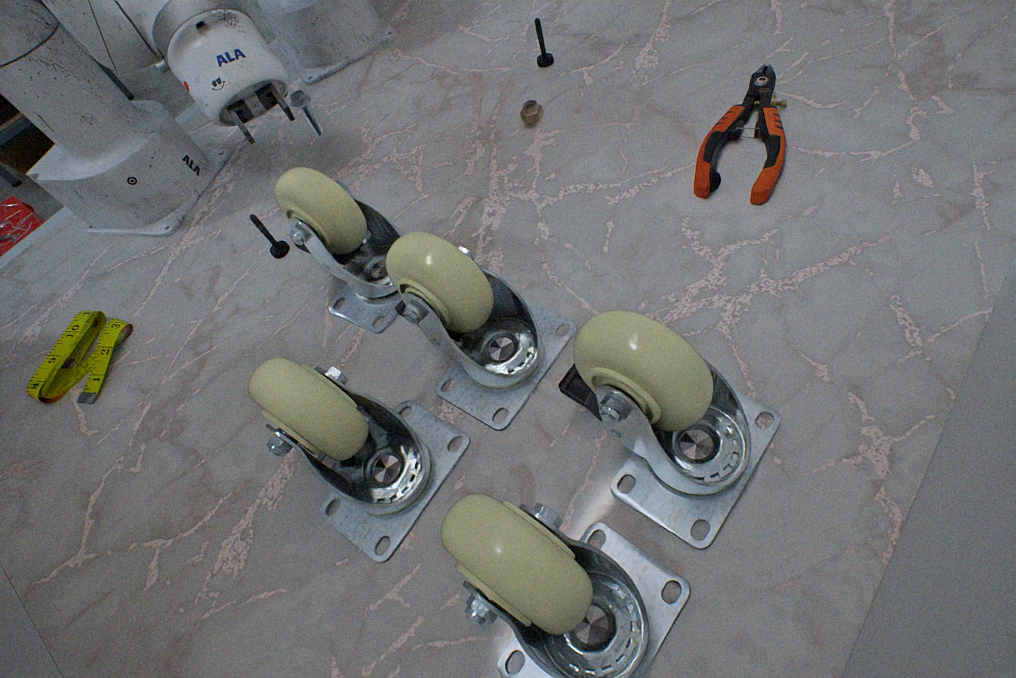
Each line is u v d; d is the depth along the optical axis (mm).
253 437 411
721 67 513
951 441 270
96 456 438
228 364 458
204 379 455
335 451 306
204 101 435
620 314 270
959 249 356
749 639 271
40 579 388
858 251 373
